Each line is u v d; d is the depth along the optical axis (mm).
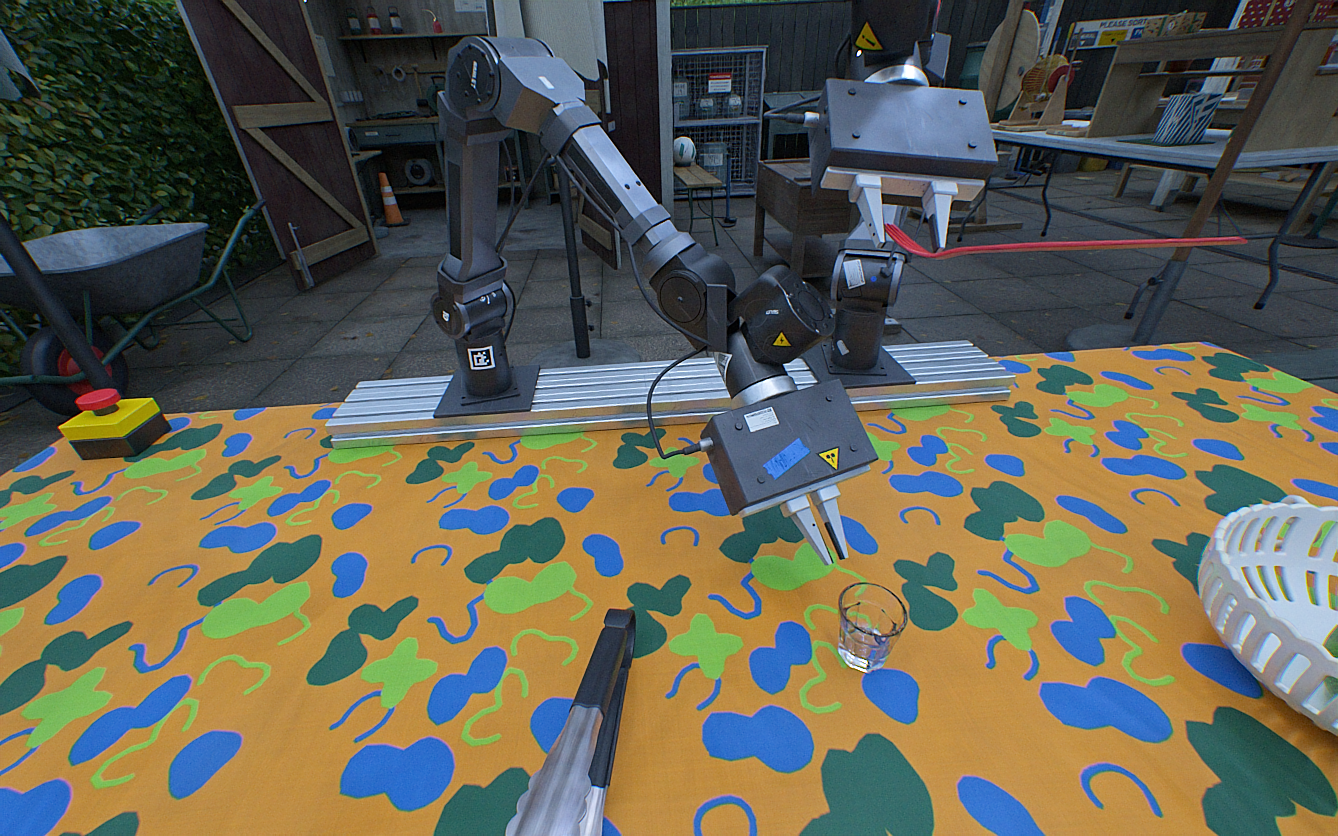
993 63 3948
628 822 351
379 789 374
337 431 718
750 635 465
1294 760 372
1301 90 2145
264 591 528
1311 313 2634
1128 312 2667
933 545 543
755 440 453
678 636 467
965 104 430
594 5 1707
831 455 456
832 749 384
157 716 427
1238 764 370
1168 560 516
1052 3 5227
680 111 5297
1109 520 563
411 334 2891
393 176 5853
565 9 1617
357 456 717
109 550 586
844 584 507
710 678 433
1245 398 749
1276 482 604
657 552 552
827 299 3075
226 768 392
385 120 5127
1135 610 471
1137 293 2617
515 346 2702
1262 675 379
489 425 738
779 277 449
